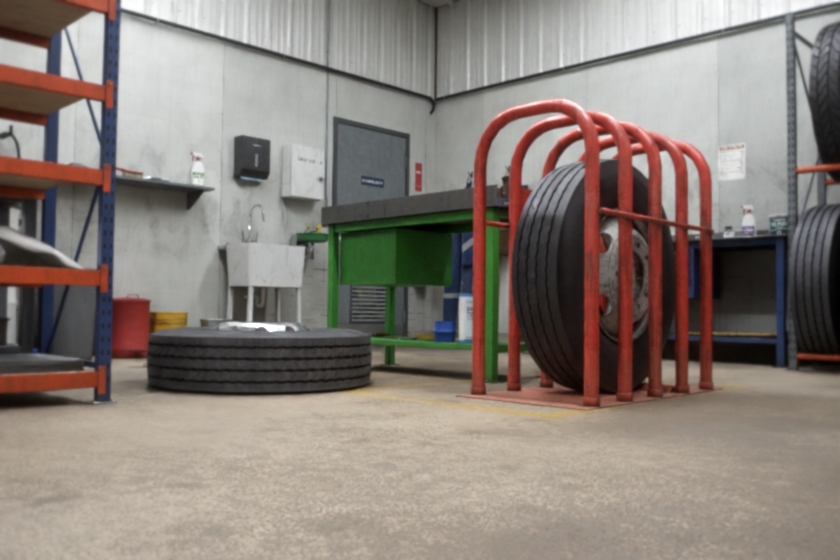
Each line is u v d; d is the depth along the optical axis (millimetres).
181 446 2052
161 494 1519
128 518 1341
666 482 1677
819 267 4698
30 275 2766
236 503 1458
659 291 3347
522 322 3293
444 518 1371
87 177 2918
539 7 7520
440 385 3830
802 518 1383
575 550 1192
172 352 3358
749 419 2690
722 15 6273
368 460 1895
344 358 3480
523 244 3260
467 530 1297
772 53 5969
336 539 1237
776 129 5933
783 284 5319
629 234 3176
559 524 1338
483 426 2478
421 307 8234
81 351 5263
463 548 1197
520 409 2919
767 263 5951
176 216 6258
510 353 3556
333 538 1242
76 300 5219
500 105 7817
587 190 3011
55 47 3402
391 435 2279
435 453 1999
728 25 6218
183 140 6311
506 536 1264
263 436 2233
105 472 1713
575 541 1239
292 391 3321
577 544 1223
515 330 3552
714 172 6264
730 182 6171
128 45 5989
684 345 3516
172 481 1635
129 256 5973
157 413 2687
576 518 1378
